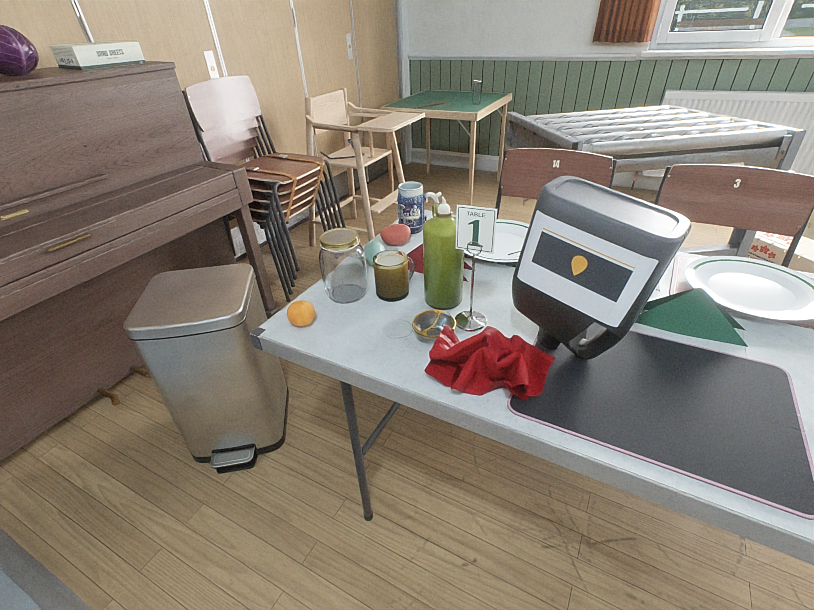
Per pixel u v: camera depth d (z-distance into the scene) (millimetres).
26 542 1331
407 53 3799
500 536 1279
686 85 3033
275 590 1187
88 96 1477
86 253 1358
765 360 796
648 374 772
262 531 1321
